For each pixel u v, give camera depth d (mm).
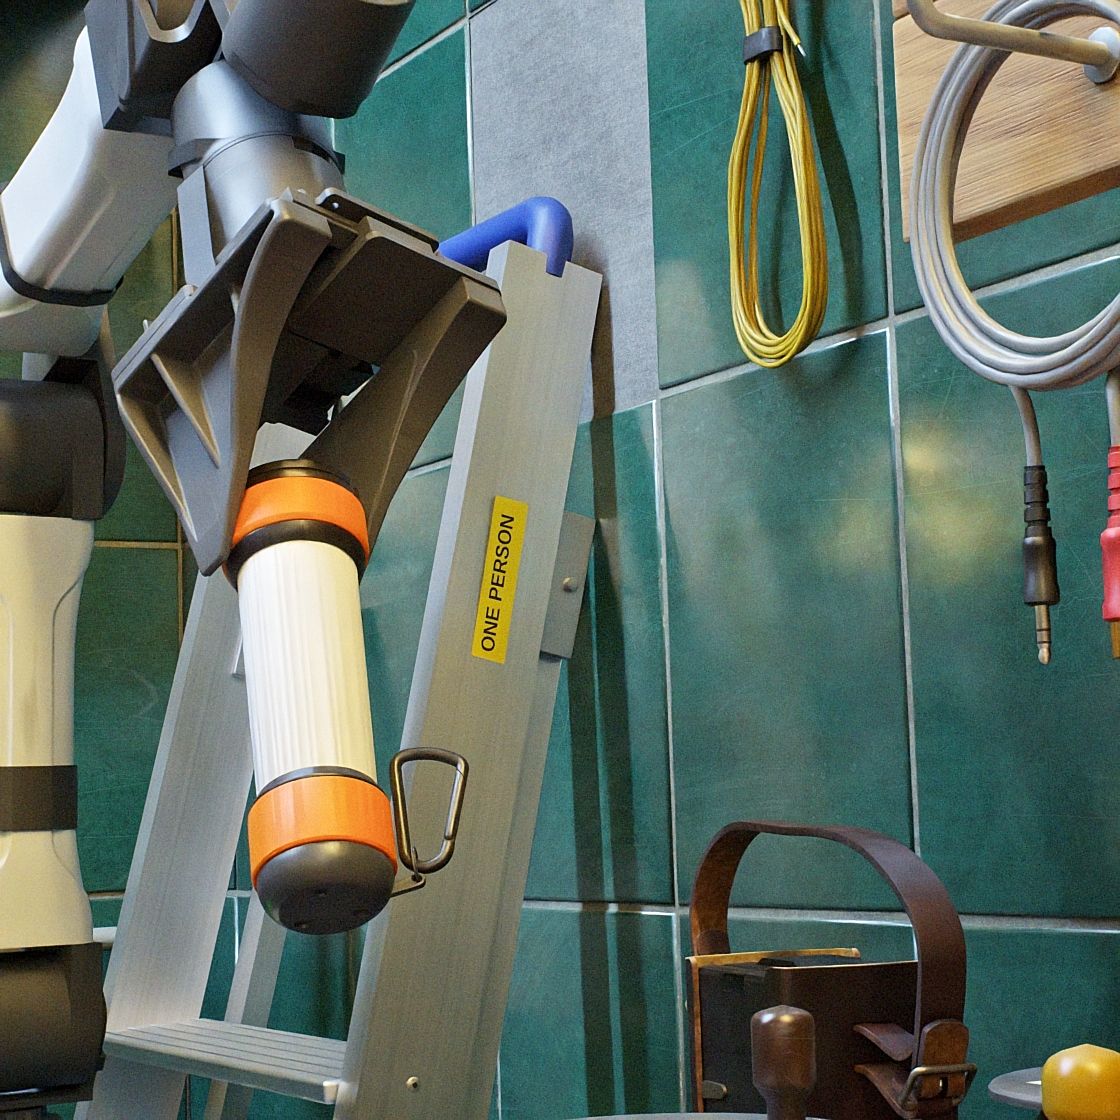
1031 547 576
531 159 1364
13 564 1049
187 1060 1323
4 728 1043
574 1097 1290
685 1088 1194
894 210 1062
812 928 1103
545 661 1268
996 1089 599
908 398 1050
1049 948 962
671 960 1208
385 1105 1151
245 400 772
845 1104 778
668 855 1213
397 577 1499
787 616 1127
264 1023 1484
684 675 1204
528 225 1284
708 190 1195
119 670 1799
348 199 790
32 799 1045
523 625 1229
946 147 604
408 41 1504
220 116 852
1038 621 576
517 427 1243
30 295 1022
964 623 1012
